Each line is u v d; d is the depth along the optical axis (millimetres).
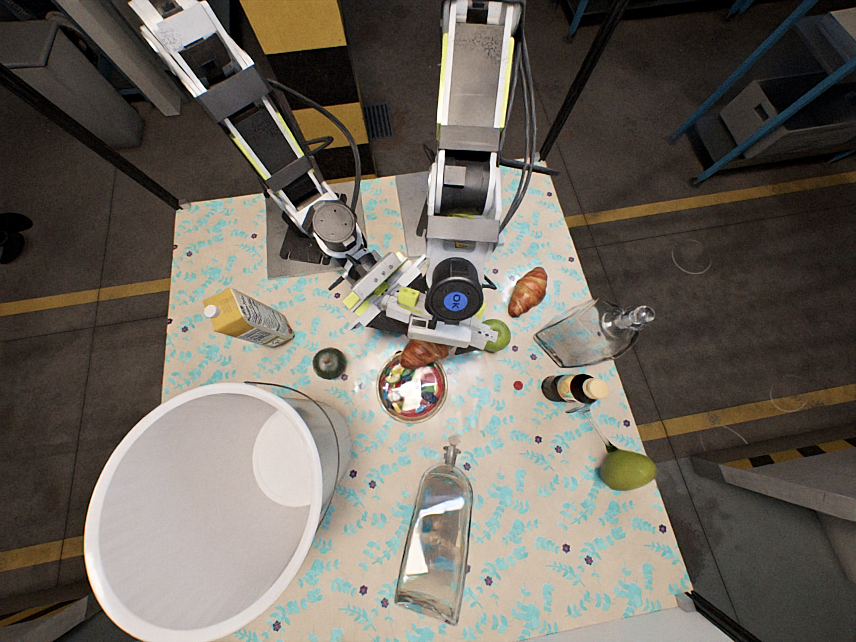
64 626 1023
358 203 715
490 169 284
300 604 507
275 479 557
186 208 722
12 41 1378
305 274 672
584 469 568
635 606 509
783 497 1023
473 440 581
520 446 578
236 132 352
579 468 568
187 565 364
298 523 476
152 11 300
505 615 504
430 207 272
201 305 656
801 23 1283
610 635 477
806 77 1604
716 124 1743
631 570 523
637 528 541
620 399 604
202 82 354
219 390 353
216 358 623
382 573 520
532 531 539
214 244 698
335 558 526
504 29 270
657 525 543
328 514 544
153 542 357
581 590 515
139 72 1668
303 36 937
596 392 445
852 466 1028
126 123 1760
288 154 401
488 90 279
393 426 587
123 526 337
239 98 332
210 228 710
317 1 863
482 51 274
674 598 513
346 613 504
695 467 1344
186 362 621
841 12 1232
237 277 675
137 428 339
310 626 499
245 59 320
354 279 482
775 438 1391
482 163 291
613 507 550
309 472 560
